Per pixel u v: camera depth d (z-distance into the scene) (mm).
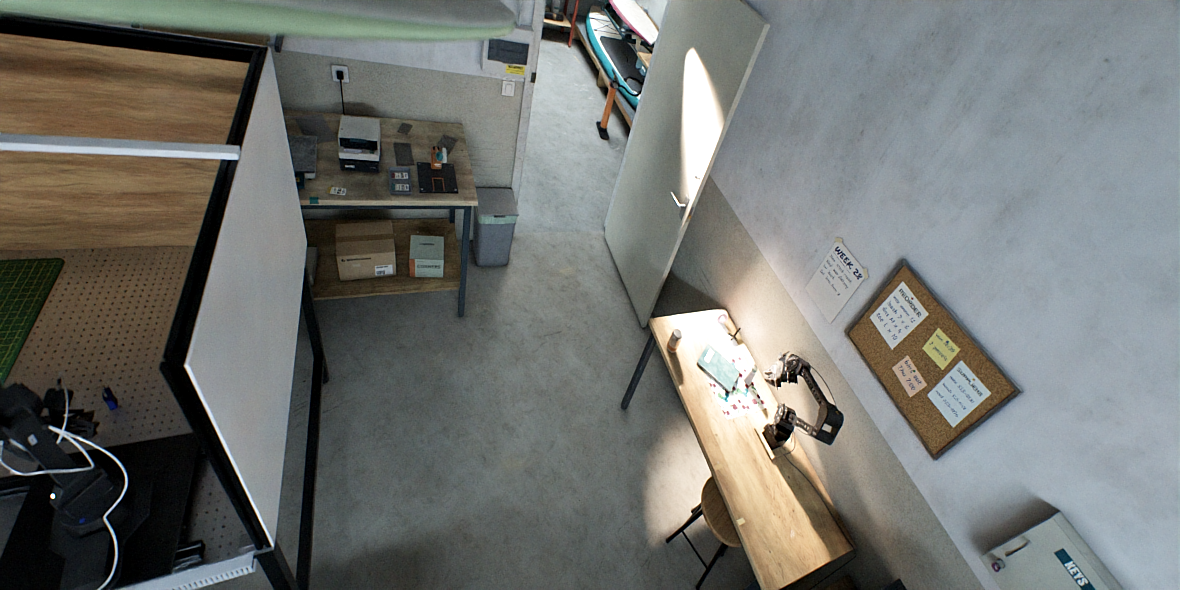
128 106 1583
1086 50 1401
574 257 4007
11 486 1281
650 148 3470
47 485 1301
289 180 1837
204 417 993
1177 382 1265
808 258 2378
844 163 2165
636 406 3235
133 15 433
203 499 1428
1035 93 1515
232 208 1179
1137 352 1331
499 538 2443
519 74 2976
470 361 3052
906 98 1893
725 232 2965
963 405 1740
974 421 1710
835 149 2206
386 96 2822
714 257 3078
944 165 1774
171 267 1866
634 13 5781
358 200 2383
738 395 2556
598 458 2902
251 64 1538
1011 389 1602
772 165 2575
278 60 2497
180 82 1596
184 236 1919
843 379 2220
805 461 2414
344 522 2274
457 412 2805
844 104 2152
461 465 2617
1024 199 1554
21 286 1646
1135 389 1338
